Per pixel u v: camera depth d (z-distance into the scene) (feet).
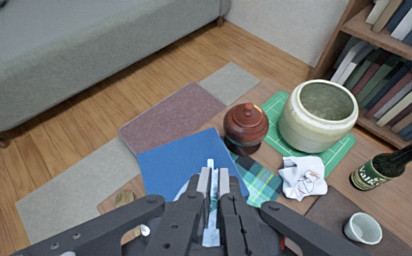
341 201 1.829
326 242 0.243
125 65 4.103
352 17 2.972
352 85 3.445
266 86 2.669
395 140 3.284
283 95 2.566
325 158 2.099
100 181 3.269
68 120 3.970
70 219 2.975
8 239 2.881
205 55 4.894
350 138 2.215
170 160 1.709
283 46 4.833
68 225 2.933
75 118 3.992
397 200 1.870
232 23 5.581
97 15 3.500
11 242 2.860
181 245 0.212
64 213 3.022
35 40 3.161
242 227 0.240
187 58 4.854
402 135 3.295
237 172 1.637
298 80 4.370
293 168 1.833
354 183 1.906
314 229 0.265
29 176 3.376
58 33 3.245
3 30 3.334
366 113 3.498
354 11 2.858
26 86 3.158
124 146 3.598
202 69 4.636
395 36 2.670
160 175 1.641
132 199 1.847
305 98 2.192
